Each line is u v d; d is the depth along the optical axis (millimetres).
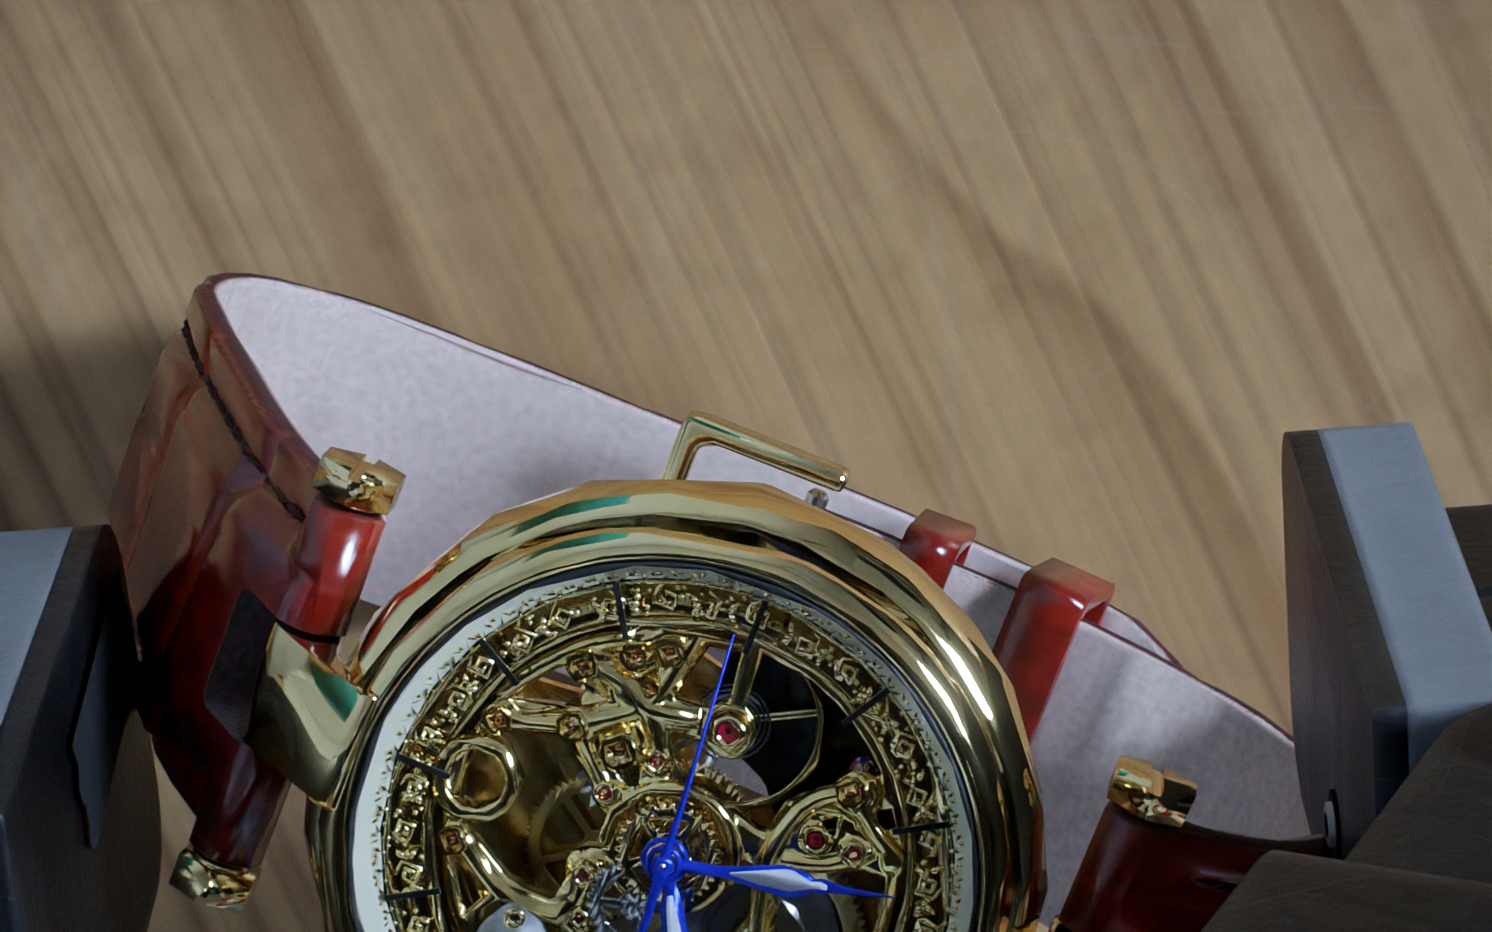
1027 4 258
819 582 206
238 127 266
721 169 262
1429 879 168
